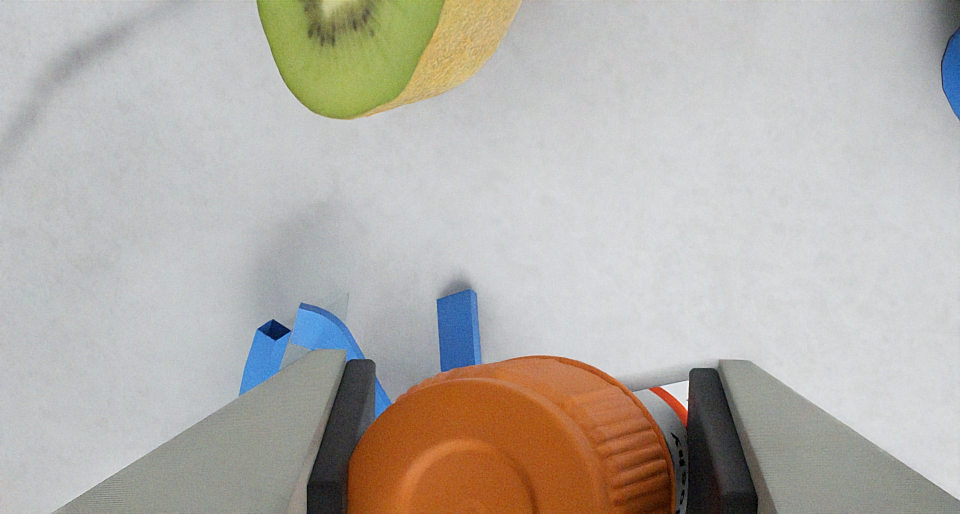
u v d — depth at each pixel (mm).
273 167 531
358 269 530
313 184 528
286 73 485
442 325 514
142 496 132
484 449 146
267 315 545
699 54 479
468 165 510
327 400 157
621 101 489
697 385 169
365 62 467
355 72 469
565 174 500
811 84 470
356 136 519
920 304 475
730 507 142
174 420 566
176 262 551
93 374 572
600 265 503
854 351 484
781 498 135
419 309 526
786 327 489
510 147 504
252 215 538
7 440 591
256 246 540
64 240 564
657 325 502
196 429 148
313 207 530
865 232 475
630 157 492
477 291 518
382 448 147
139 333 562
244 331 549
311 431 148
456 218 515
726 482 145
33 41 549
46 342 576
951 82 436
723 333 496
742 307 492
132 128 545
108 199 554
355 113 471
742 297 491
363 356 497
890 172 469
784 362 492
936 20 455
